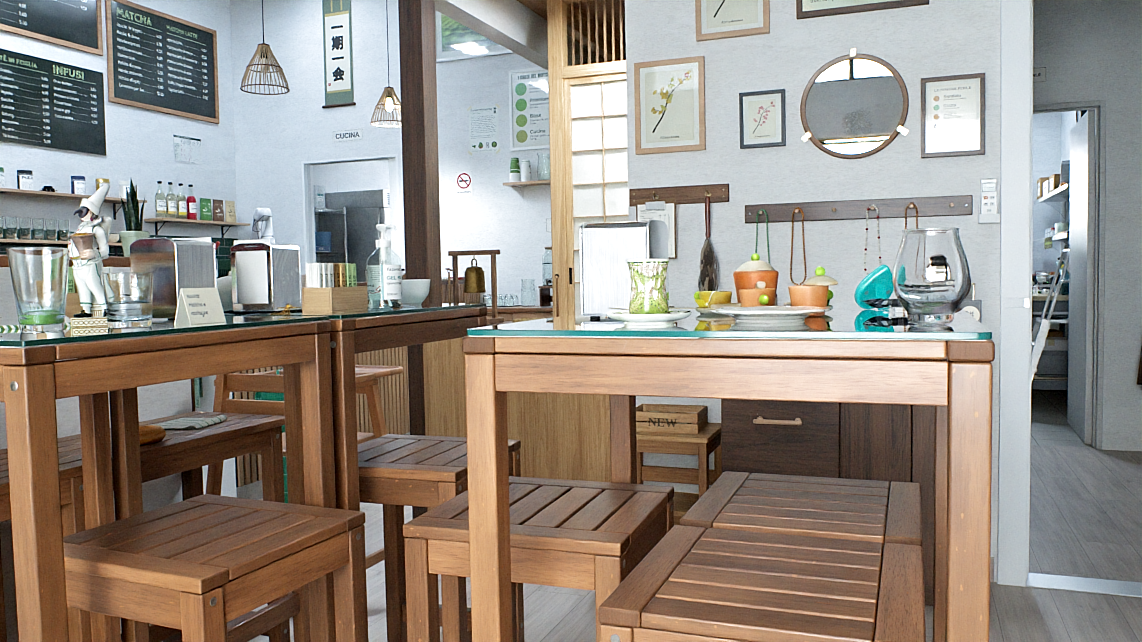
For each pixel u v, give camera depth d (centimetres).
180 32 701.6
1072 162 606.4
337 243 863.2
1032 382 690.6
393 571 218.4
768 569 115.0
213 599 116.8
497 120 669.7
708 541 127.6
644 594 106.8
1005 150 302.4
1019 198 301.6
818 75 323.7
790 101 330.0
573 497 154.5
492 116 671.0
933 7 310.3
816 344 96.9
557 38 467.6
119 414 189.8
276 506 151.7
